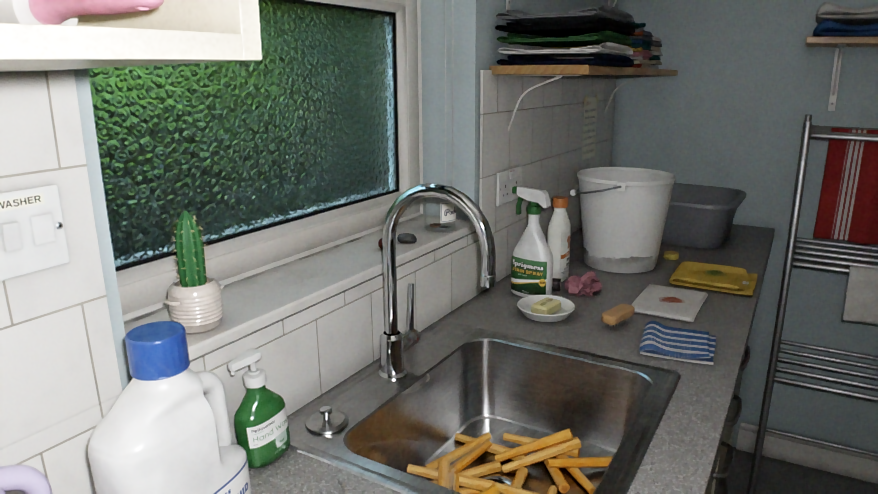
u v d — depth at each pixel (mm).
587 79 2053
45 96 606
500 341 1268
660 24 2223
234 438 894
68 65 448
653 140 2333
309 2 1155
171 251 971
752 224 2220
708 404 1014
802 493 2144
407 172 1489
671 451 887
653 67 2022
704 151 2248
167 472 580
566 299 1439
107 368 705
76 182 647
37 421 640
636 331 1312
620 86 2217
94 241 673
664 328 1289
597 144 2241
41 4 423
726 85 2158
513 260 1517
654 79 2279
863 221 1804
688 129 2259
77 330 668
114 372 714
